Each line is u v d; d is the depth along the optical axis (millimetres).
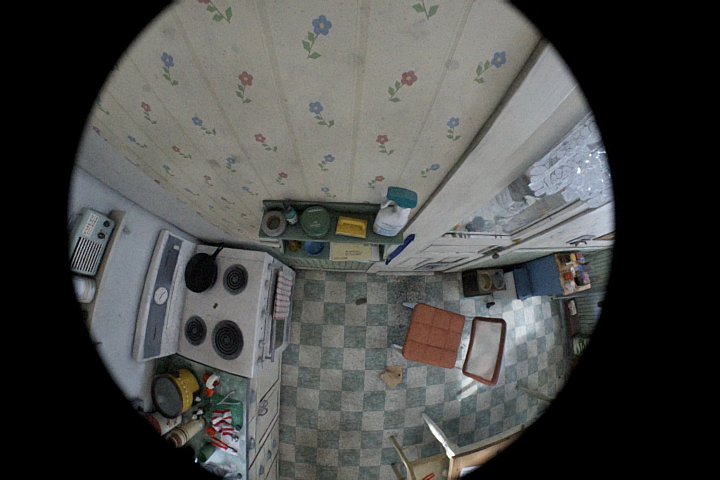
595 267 1241
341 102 268
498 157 308
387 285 1828
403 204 410
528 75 149
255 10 134
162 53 150
